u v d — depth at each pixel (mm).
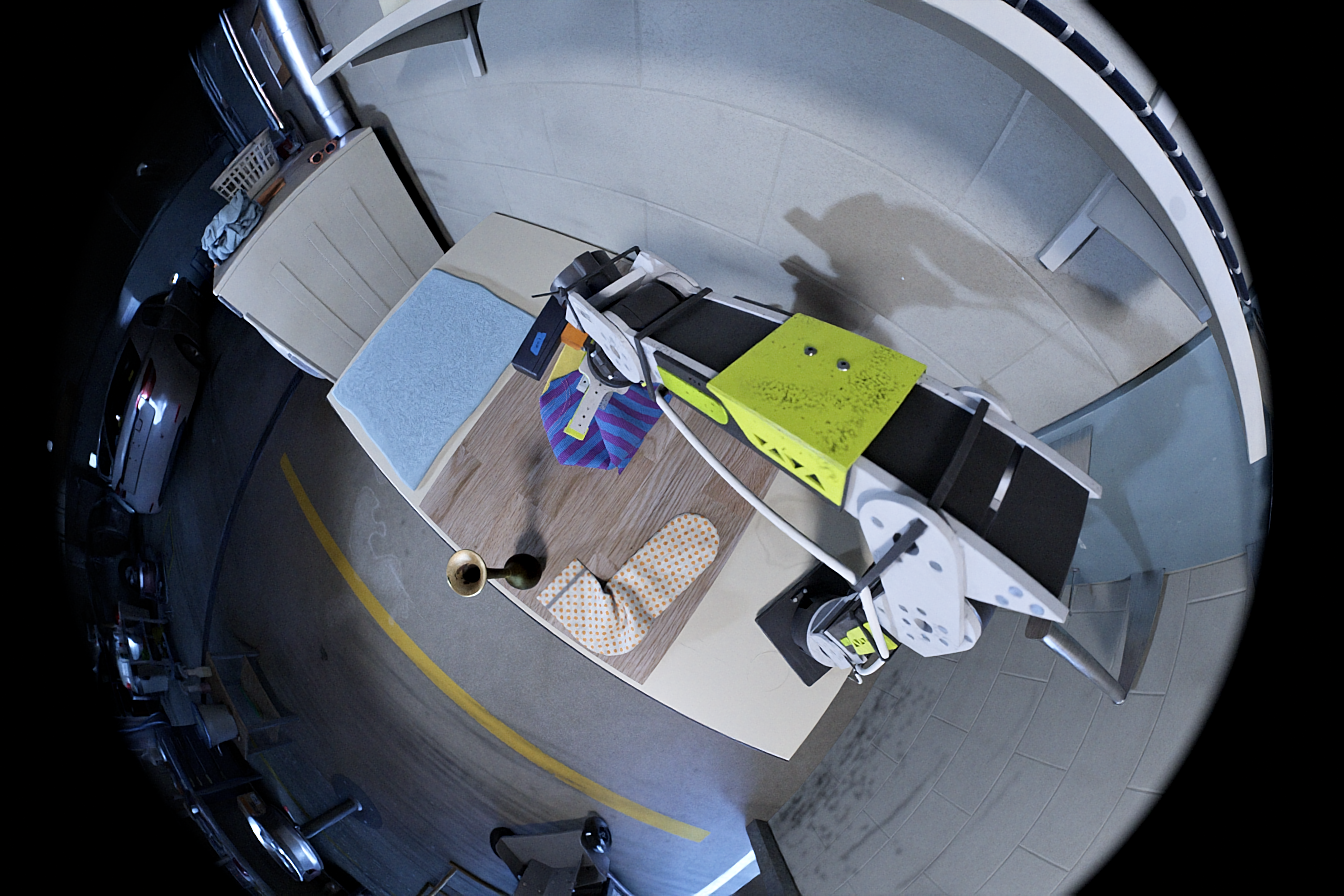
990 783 323
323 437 1464
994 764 361
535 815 921
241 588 1133
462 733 1047
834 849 540
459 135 511
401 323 624
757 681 431
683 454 534
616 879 717
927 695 800
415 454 533
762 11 157
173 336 1069
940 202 245
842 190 314
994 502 117
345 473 1401
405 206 757
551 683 1148
